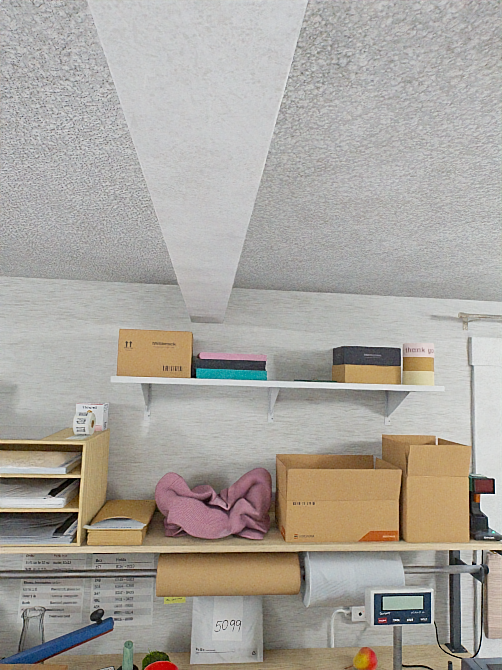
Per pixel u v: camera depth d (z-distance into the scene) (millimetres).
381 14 411
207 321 1633
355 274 1423
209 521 1358
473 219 915
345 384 1430
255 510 1369
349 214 909
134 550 1255
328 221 953
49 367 1610
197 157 407
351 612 1611
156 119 348
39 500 1250
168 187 474
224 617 1524
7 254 1310
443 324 1778
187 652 1549
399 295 1746
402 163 690
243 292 1706
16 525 1304
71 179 785
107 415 1562
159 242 1143
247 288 1702
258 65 284
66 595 1548
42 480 1438
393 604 1290
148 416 1625
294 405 1688
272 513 1599
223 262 779
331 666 1498
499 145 629
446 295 1717
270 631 1608
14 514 1403
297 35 259
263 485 1458
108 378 1627
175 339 1413
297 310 1722
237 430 1658
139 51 275
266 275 1475
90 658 1500
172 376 1402
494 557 1663
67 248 1226
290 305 1721
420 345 1496
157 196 499
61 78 515
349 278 1481
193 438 1640
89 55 476
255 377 1428
